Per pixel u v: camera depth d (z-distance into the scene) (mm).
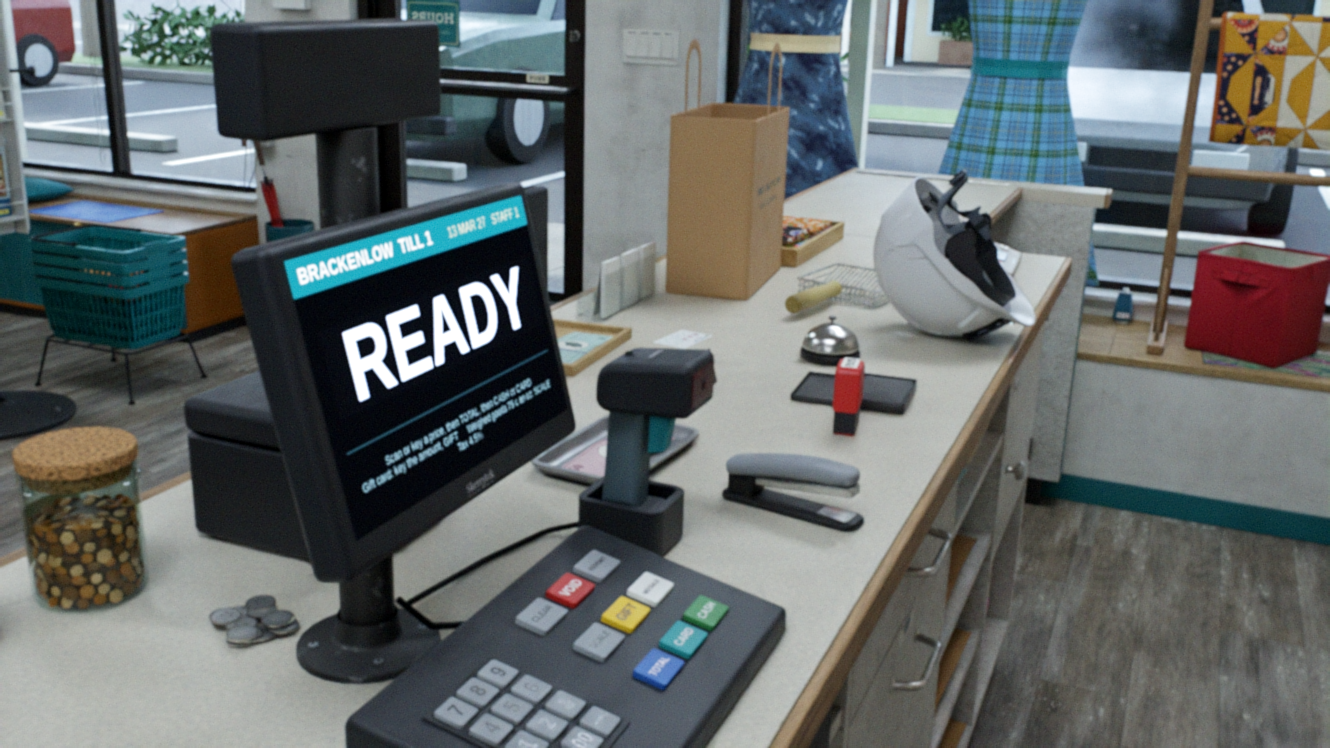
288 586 1071
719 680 898
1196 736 2523
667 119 4372
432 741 774
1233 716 2597
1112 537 3438
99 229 4509
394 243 832
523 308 968
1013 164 3608
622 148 4467
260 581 1079
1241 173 3478
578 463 1346
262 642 981
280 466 1092
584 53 4484
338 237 783
